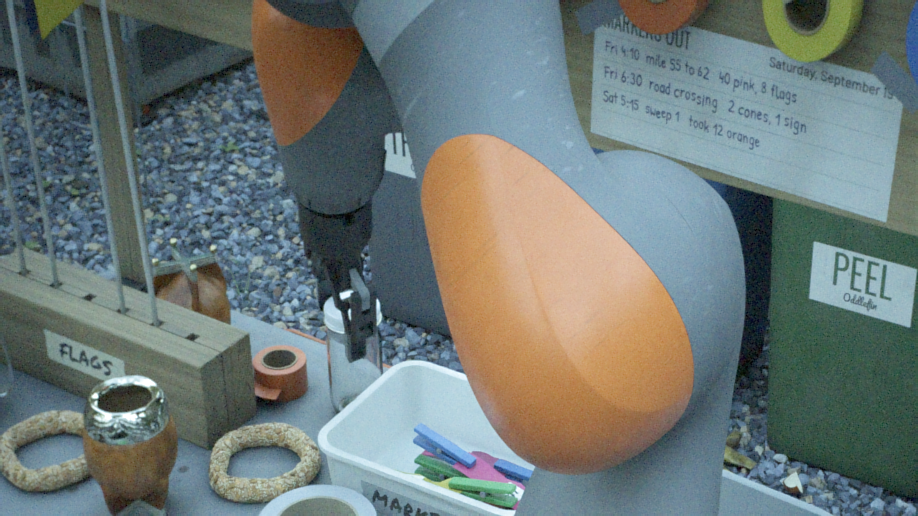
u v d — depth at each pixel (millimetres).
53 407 1701
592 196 1003
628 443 1028
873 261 2815
